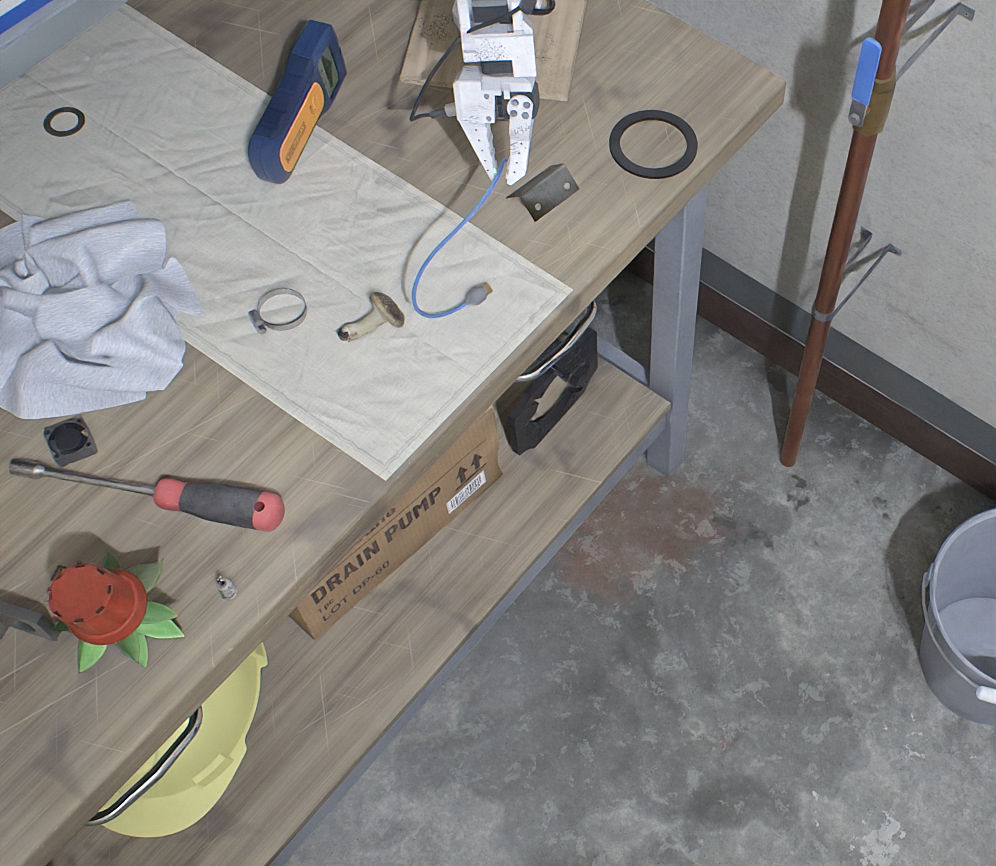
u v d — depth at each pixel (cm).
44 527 110.8
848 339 211.2
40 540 110.2
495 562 180.6
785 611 207.4
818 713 199.9
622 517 212.6
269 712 167.8
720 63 143.6
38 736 102.5
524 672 198.7
